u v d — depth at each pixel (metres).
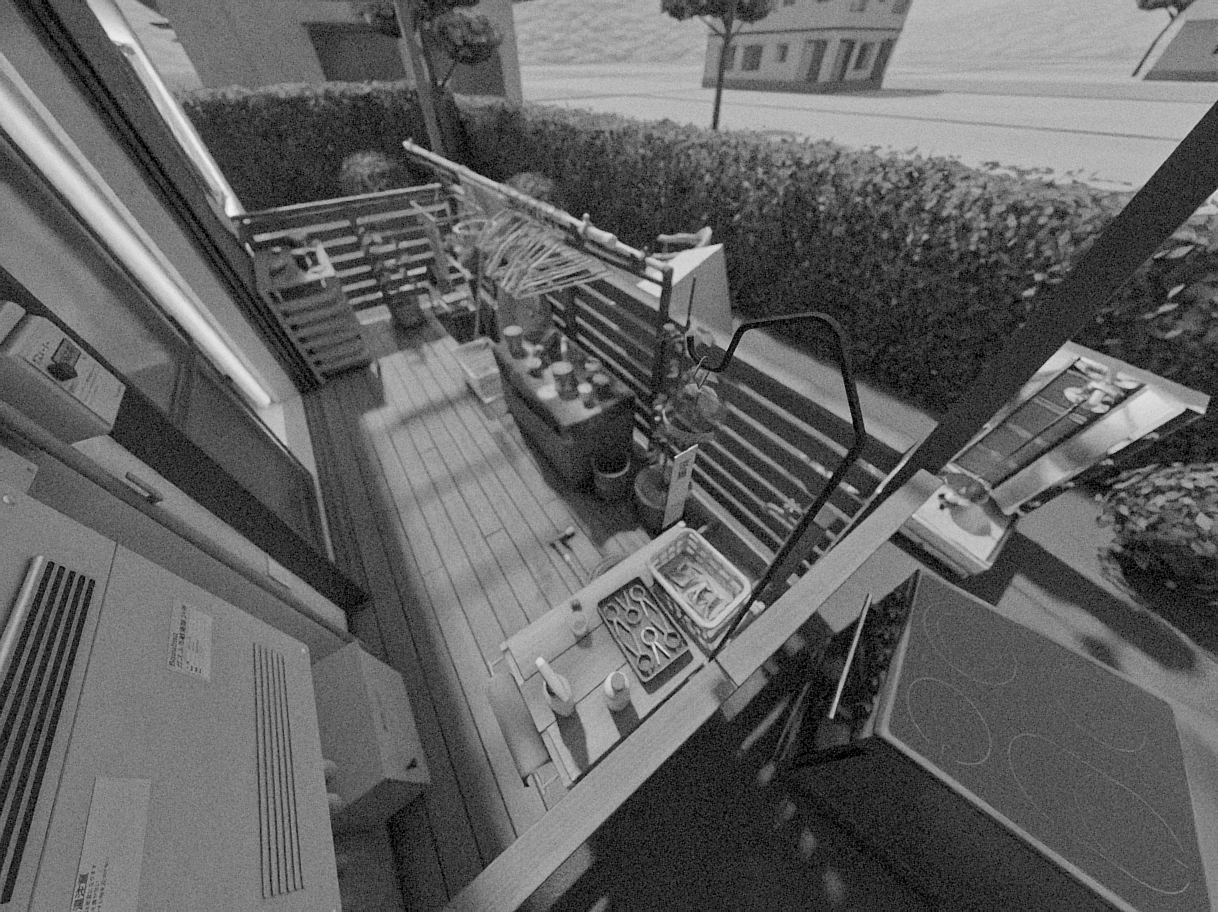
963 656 0.950
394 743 1.194
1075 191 2.091
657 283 1.583
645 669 0.885
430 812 1.359
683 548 1.103
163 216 2.128
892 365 2.957
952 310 2.521
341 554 2.074
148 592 0.536
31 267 1.041
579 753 0.796
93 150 1.881
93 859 0.348
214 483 1.186
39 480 0.758
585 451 2.194
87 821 0.357
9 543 0.404
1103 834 0.732
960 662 0.940
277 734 0.639
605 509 2.257
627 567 1.084
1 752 0.316
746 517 1.986
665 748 0.652
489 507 2.278
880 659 1.011
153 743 0.446
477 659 1.703
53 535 0.451
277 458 2.052
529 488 2.375
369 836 1.208
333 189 7.008
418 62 2.989
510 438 2.689
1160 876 0.694
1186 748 0.819
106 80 1.832
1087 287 0.718
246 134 6.056
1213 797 0.765
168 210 2.203
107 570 0.494
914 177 2.536
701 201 3.783
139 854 0.382
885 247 2.716
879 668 1.008
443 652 1.725
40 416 0.702
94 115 1.854
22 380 0.664
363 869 1.109
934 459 1.061
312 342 2.949
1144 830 0.735
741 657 0.749
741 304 3.932
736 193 3.498
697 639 0.949
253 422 1.971
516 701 0.912
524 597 1.896
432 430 2.757
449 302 3.365
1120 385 1.549
